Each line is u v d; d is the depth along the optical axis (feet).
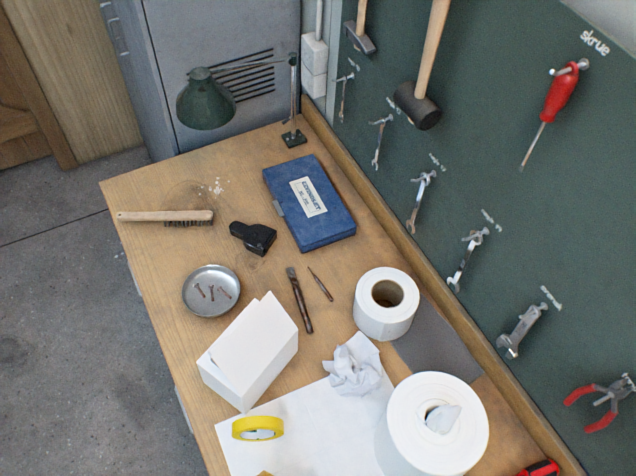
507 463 4.015
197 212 5.078
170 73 5.031
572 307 3.125
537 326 3.495
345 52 4.506
